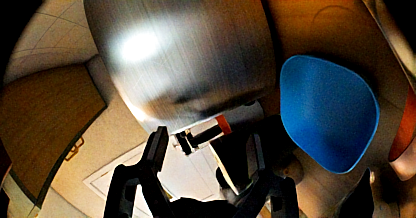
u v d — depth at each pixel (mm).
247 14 97
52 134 200
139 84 106
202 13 87
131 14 67
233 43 112
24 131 86
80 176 733
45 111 176
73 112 322
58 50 148
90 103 455
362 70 53
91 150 699
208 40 104
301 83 120
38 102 143
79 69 387
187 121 150
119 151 793
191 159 1051
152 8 71
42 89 156
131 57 90
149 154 99
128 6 61
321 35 73
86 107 417
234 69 128
